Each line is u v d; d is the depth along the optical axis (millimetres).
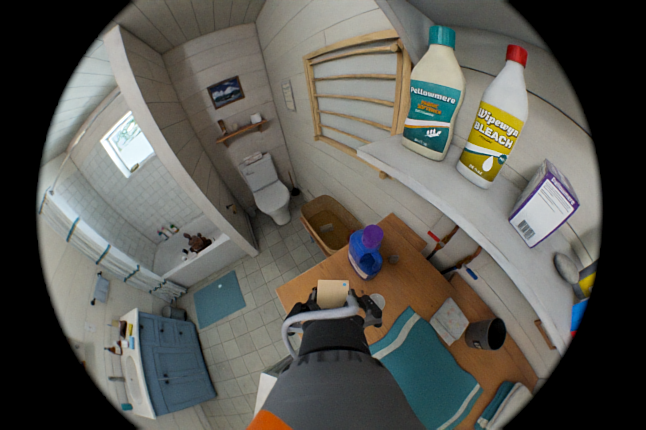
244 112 1254
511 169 164
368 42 272
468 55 109
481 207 152
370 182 772
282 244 1710
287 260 1566
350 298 68
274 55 777
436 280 457
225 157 1454
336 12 247
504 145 102
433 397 155
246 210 2083
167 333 618
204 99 922
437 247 459
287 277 1435
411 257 548
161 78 434
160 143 495
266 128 1517
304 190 1979
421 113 203
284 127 1518
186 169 723
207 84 840
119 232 745
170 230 1450
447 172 214
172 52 406
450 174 210
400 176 233
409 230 636
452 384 160
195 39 450
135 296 662
